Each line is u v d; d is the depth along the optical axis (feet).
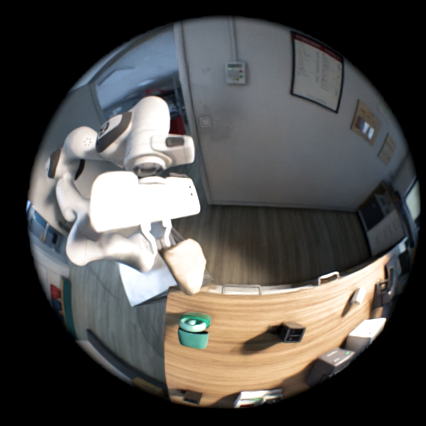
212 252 4.027
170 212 0.597
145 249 1.460
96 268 3.366
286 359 0.354
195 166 6.998
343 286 0.657
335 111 1.246
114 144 0.425
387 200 2.018
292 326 0.507
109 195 0.340
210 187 4.340
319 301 0.659
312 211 4.674
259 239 4.184
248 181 3.932
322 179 3.275
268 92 1.531
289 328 0.487
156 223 1.930
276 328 0.605
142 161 0.460
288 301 0.736
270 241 4.103
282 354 0.410
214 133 2.592
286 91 1.393
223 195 4.674
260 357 0.435
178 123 8.169
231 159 3.254
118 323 2.030
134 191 0.446
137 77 3.522
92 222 0.260
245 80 1.371
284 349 0.445
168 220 0.606
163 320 2.584
